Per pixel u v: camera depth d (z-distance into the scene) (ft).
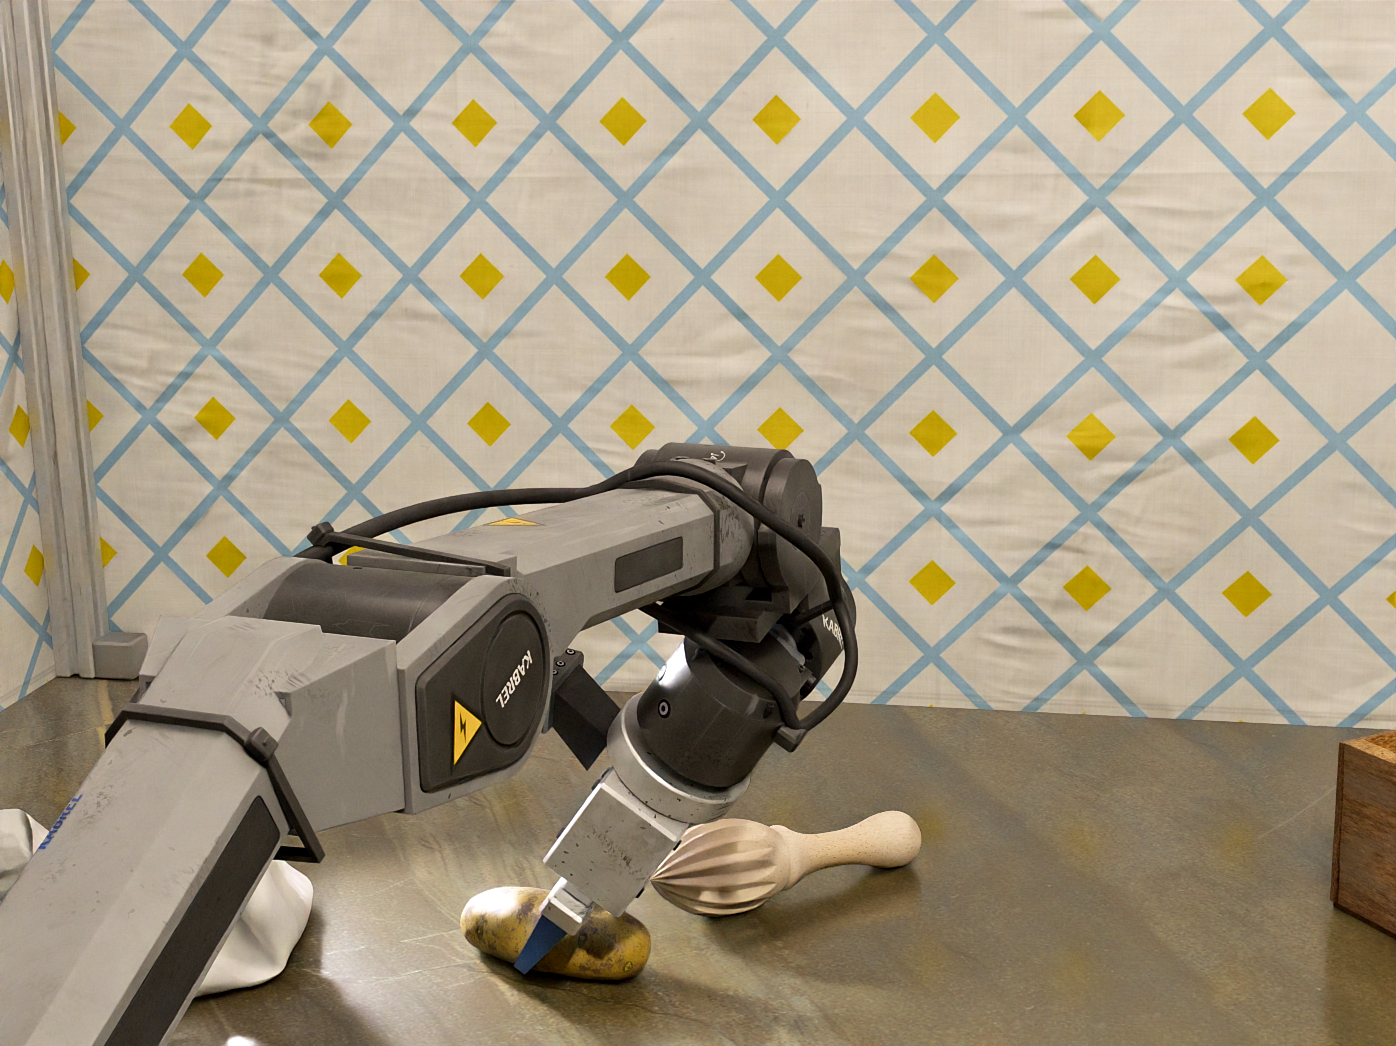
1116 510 4.229
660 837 2.933
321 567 2.046
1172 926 3.348
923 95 4.105
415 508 2.303
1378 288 4.010
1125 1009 3.077
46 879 1.620
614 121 4.252
